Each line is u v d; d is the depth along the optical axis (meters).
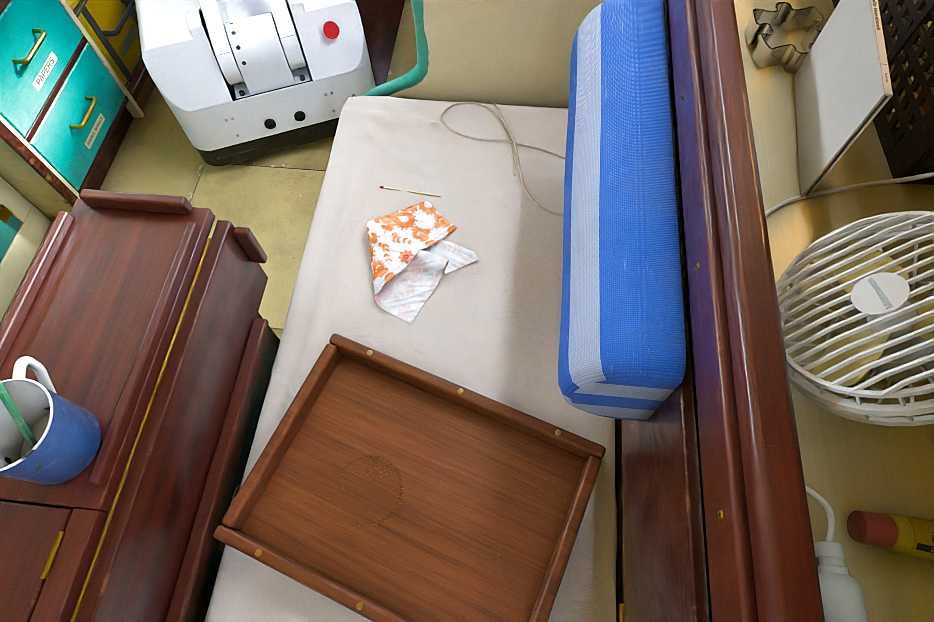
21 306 0.625
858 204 0.505
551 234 0.877
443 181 0.926
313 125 1.574
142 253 0.667
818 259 0.482
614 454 0.732
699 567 0.415
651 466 0.543
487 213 0.896
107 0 1.626
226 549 0.690
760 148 0.535
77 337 0.621
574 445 0.691
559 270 0.847
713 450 0.394
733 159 0.448
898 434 0.416
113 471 0.558
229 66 1.362
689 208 0.495
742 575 0.340
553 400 0.759
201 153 1.560
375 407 0.750
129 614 0.571
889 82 0.406
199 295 0.662
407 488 0.704
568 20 0.871
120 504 0.562
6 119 1.278
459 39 0.921
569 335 0.523
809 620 0.309
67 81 1.438
